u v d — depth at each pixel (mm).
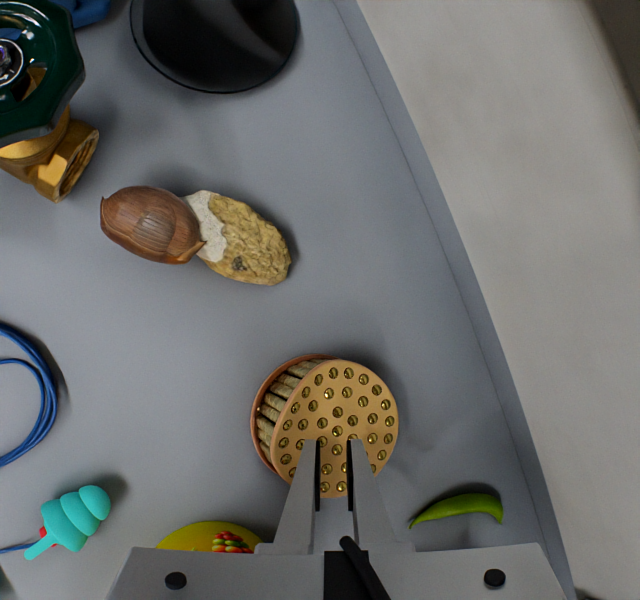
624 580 216
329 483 271
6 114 149
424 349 333
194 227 246
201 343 283
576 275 180
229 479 286
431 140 221
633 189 143
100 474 261
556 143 163
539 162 173
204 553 143
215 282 287
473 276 322
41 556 246
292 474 262
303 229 306
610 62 132
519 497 361
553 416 225
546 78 154
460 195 220
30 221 252
